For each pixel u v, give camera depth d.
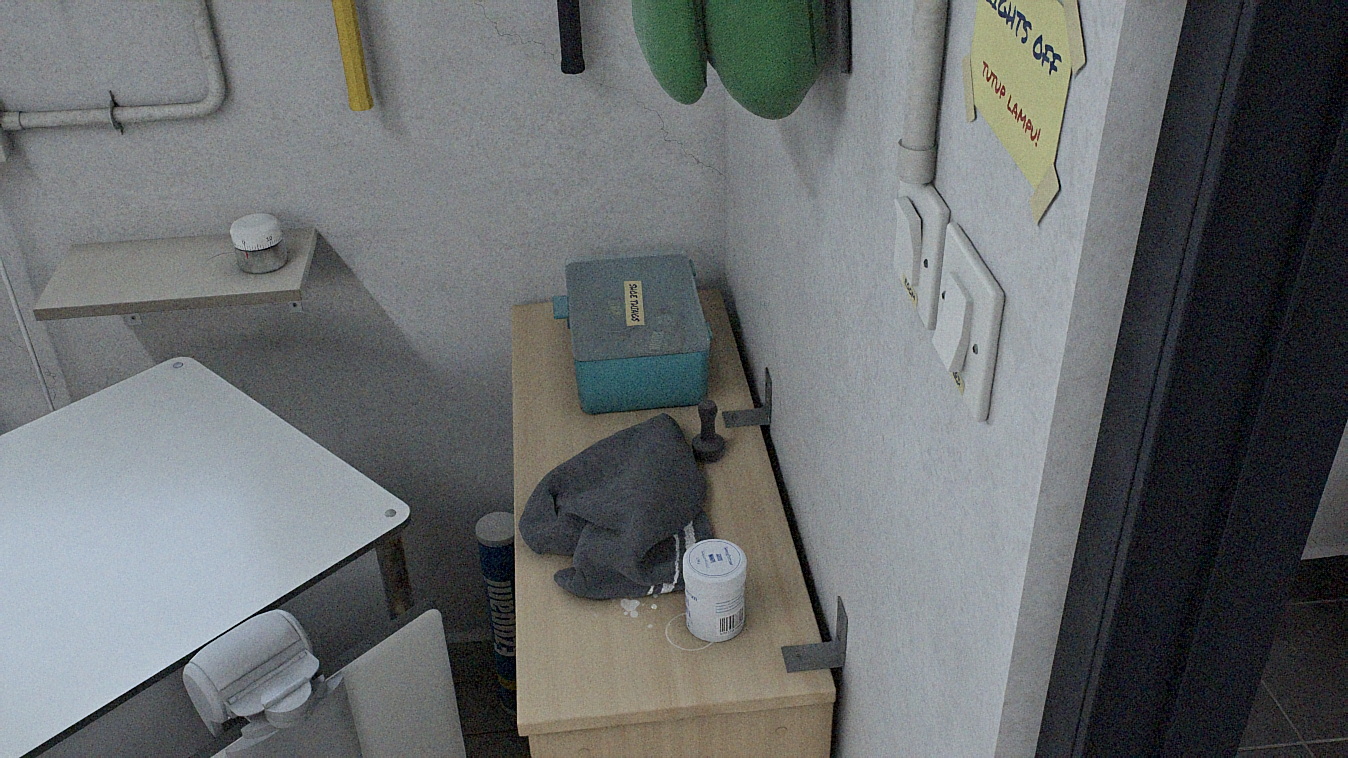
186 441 1.377
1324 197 0.518
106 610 1.165
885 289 0.933
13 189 1.660
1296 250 0.537
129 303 1.579
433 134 1.682
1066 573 0.691
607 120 1.699
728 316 1.857
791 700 1.187
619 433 1.449
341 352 1.851
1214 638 0.673
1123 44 0.523
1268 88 0.498
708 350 1.528
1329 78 0.498
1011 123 0.647
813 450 1.275
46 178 1.657
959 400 0.777
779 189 1.341
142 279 1.626
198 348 1.821
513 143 1.701
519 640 1.249
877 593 1.046
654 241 1.808
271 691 1.088
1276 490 0.619
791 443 1.403
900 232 0.830
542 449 1.505
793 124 1.233
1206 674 0.689
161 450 1.365
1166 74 0.533
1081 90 0.562
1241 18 0.478
